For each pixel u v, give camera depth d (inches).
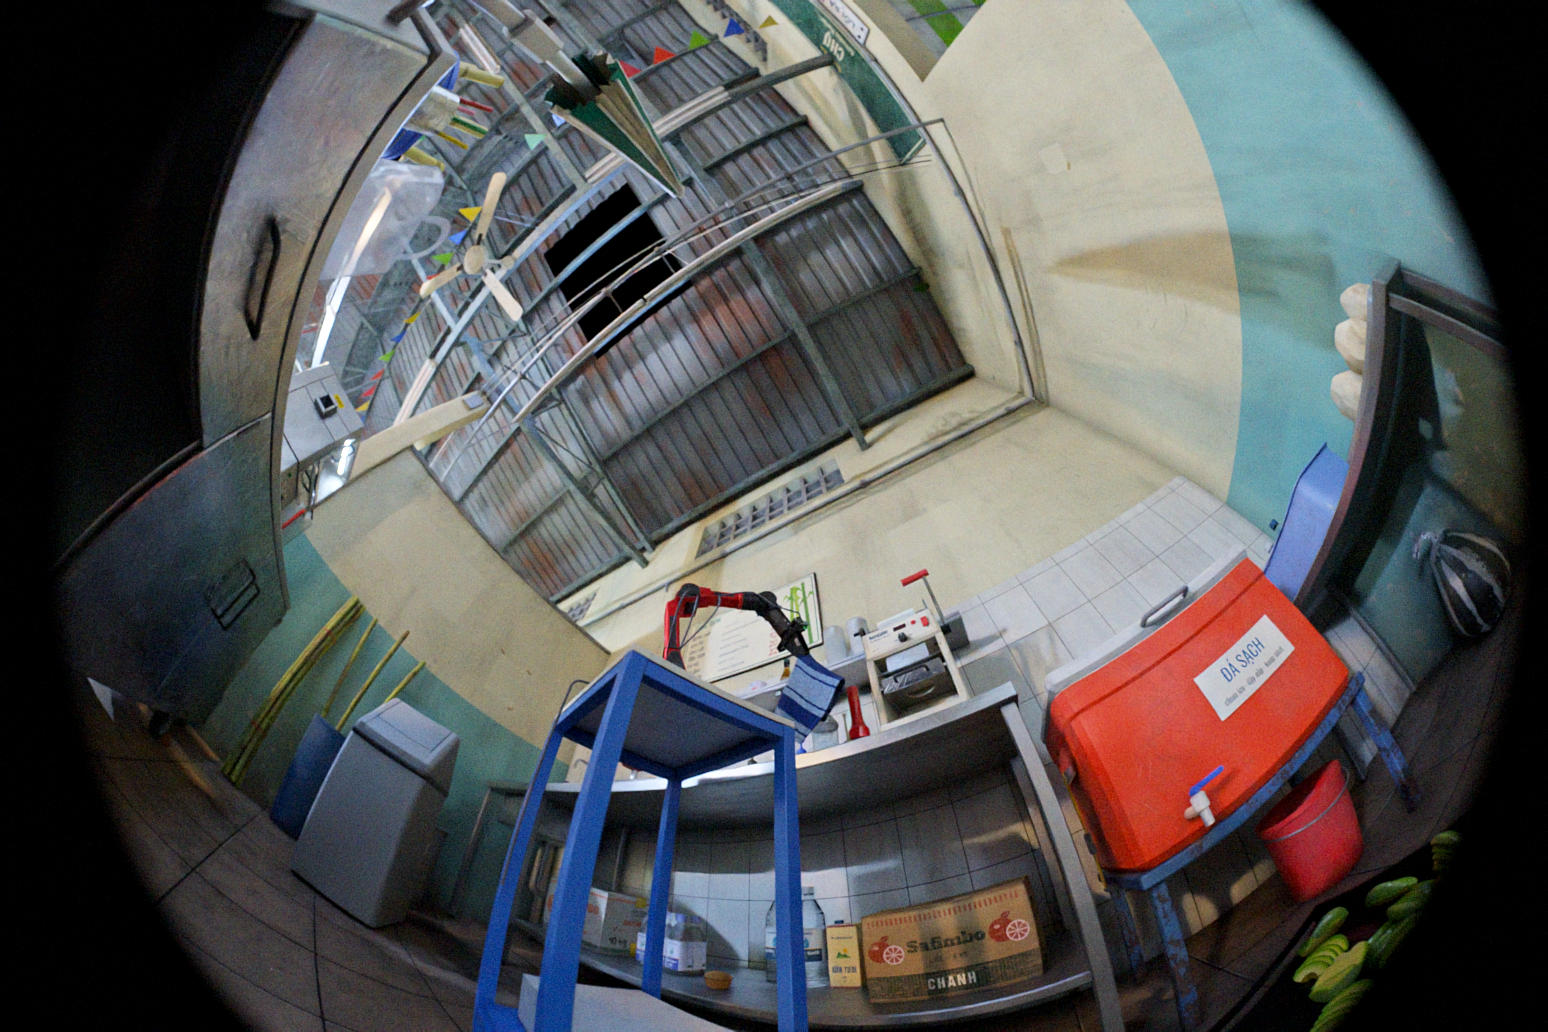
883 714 33.08
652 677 20.40
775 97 90.18
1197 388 33.60
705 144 102.83
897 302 124.63
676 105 92.56
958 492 82.38
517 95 41.05
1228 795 7.89
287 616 24.63
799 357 135.67
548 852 50.15
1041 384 85.59
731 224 85.32
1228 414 28.80
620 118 18.84
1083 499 58.33
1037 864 23.35
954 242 82.16
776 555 104.54
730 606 42.86
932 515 81.46
